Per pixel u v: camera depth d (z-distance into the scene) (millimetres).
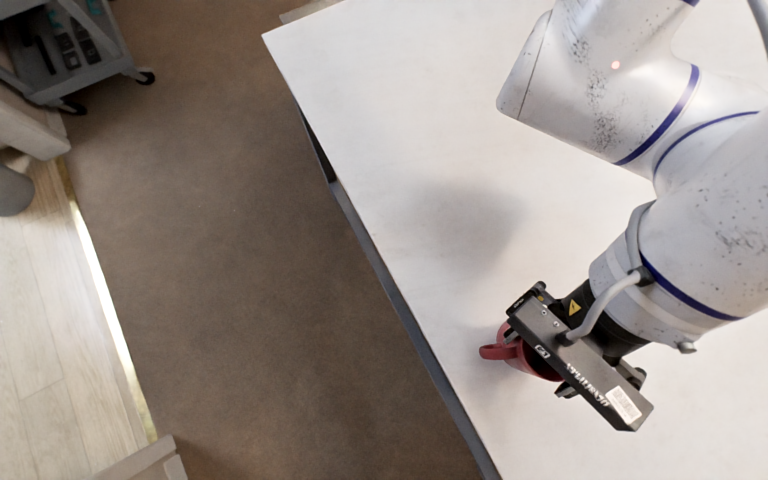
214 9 1797
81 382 1311
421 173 587
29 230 1472
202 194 1518
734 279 213
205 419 1278
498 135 607
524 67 294
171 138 1593
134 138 1592
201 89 1665
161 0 1812
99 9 1568
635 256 252
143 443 1256
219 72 1691
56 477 1226
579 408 490
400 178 585
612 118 288
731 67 647
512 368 504
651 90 272
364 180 583
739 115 247
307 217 1491
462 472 1233
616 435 480
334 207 1503
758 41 664
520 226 562
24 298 1395
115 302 1392
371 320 1375
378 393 1303
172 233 1470
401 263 545
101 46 1513
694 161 243
